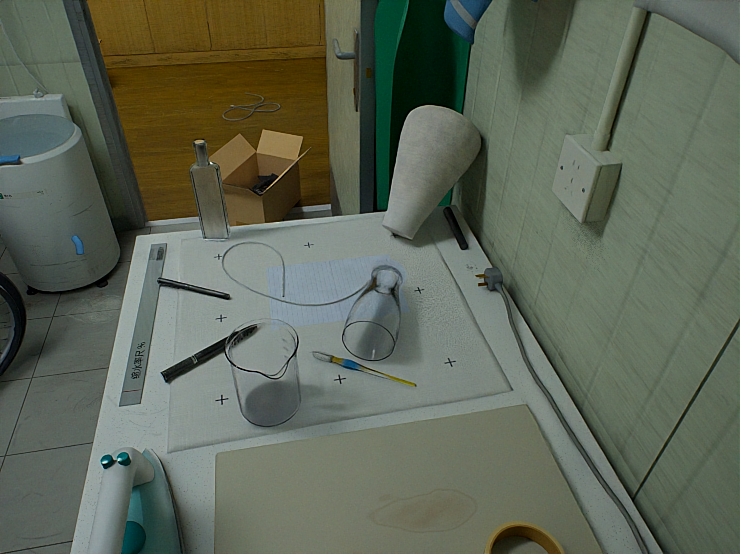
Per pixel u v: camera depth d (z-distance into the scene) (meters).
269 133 2.686
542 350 0.950
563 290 0.857
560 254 0.853
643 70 0.626
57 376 1.874
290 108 3.624
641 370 0.690
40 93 2.035
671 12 0.421
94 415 1.754
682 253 0.598
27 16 1.949
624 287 0.705
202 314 0.956
